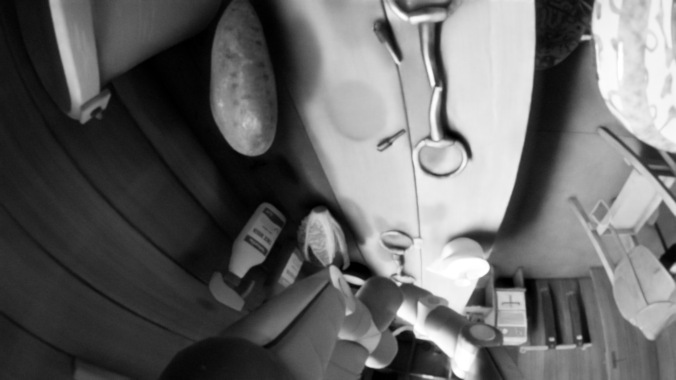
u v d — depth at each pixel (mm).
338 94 248
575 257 1389
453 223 351
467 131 230
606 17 87
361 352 76
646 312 336
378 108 247
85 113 101
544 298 1523
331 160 333
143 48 132
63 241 165
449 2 139
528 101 175
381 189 347
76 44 54
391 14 164
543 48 459
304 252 432
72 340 143
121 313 242
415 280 534
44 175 136
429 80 195
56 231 155
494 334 61
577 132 774
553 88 699
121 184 265
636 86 98
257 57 191
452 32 159
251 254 410
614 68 112
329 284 58
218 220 450
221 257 475
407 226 395
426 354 1707
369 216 408
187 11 144
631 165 502
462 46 165
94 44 68
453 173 273
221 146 387
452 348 68
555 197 1100
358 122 270
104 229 235
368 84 228
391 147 283
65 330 137
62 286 152
